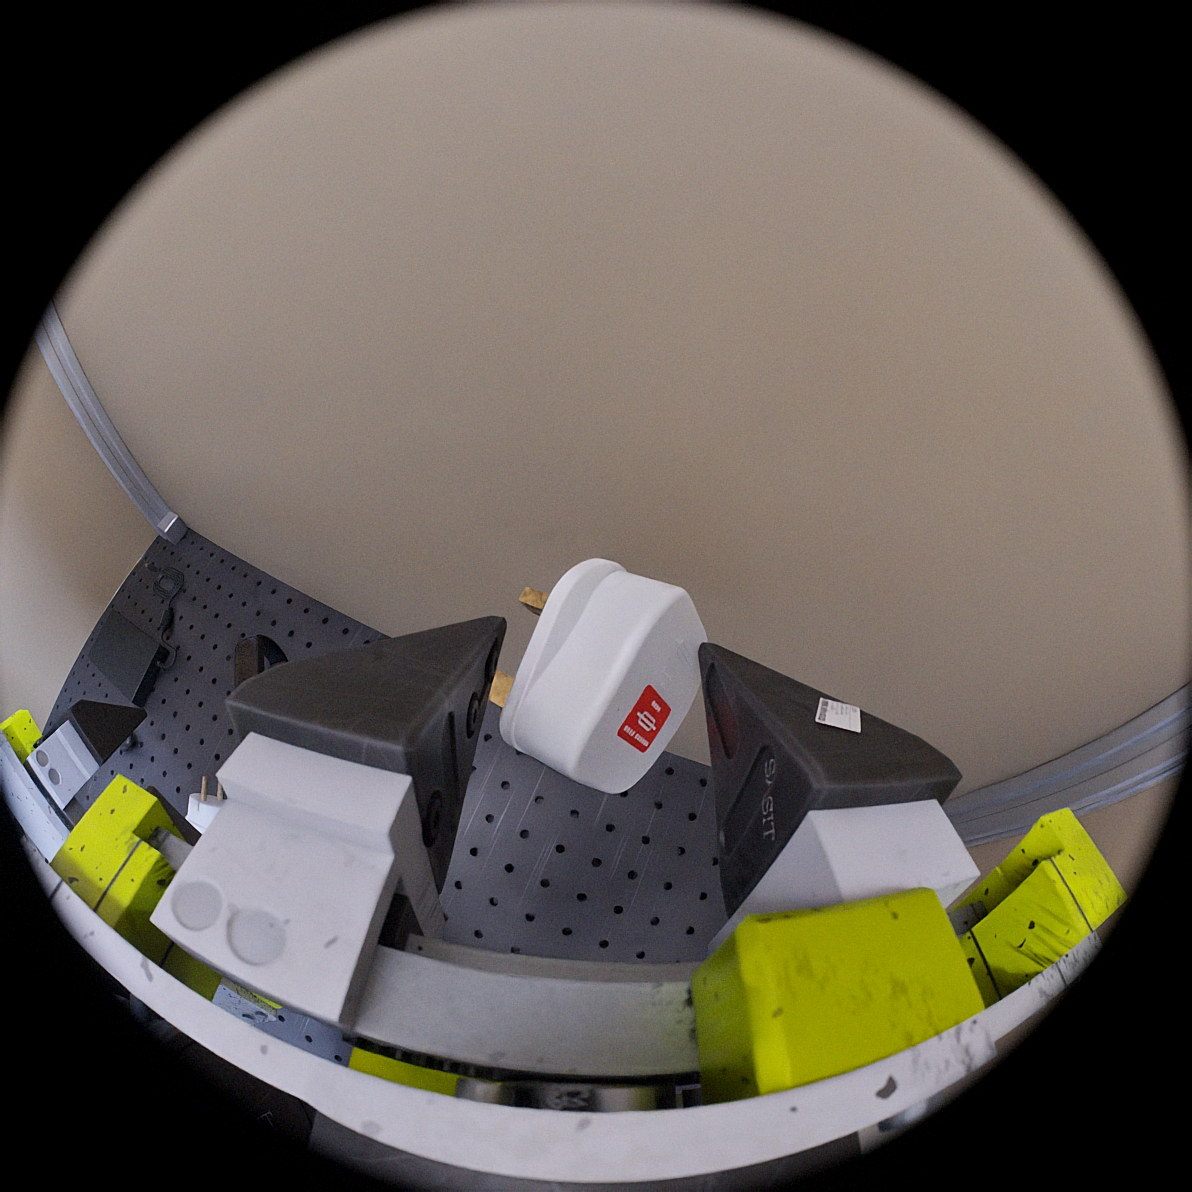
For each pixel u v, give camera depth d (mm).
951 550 94
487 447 133
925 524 93
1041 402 53
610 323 87
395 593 261
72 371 179
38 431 171
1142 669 73
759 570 132
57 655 255
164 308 113
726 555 133
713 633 169
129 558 351
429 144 57
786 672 171
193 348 133
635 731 92
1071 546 70
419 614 273
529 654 88
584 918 243
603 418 110
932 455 78
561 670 87
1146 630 65
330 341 114
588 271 78
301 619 345
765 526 118
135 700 267
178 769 256
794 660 162
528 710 85
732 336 79
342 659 60
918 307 56
